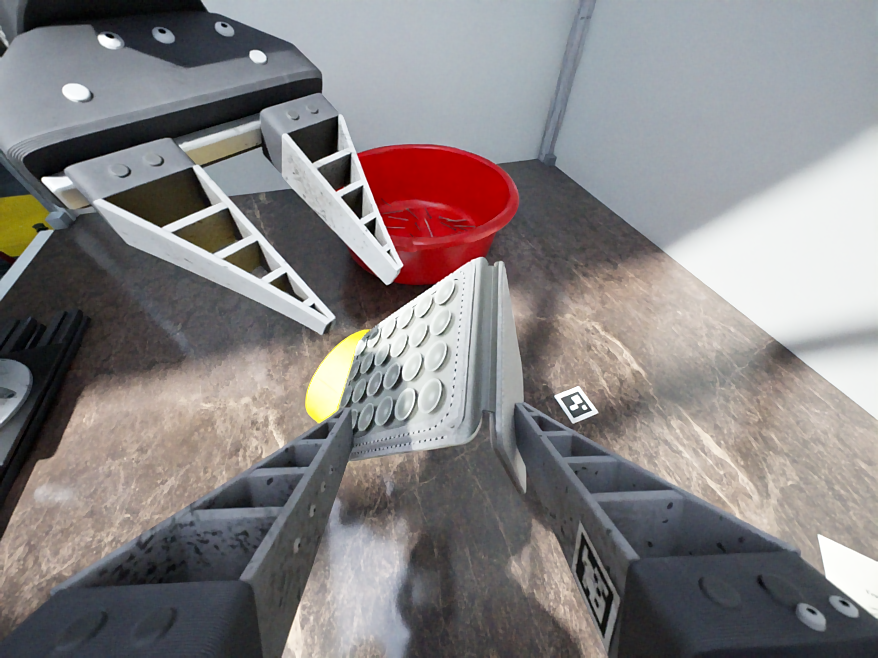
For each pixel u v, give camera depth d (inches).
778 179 20.45
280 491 3.01
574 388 19.39
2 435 15.12
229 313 22.40
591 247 28.94
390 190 30.90
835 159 17.98
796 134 19.23
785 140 19.74
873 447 17.60
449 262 22.56
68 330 19.67
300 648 11.86
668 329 22.78
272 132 4.82
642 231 30.50
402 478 15.78
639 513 2.60
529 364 20.43
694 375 20.30
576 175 36.98
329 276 25.25
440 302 4.51
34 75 3.50
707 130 23.57
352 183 5.52
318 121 5.06
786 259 20.95
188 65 4.29
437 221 30.63
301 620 12.35
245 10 23.89
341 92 29.43
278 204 31.96
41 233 27.81
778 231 21.02
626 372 20.28
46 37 3.67
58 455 15.95
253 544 2.49
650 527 2.63
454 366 3.66
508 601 12.91
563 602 12.95
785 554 2.04
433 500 15.19
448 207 31.91
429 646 12.00
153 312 22.23
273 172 32.41
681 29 23.71
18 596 12.53
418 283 23.90
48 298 22.75
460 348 3.73
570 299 24.45
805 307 20.59
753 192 21.81
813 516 15.28
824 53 17.51
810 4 17.59
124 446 16.34
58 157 3.57
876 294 17.66
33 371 17.37
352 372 5.98
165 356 19.93
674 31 24.17
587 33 31.39
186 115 4.22
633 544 2.66
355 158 5.20
